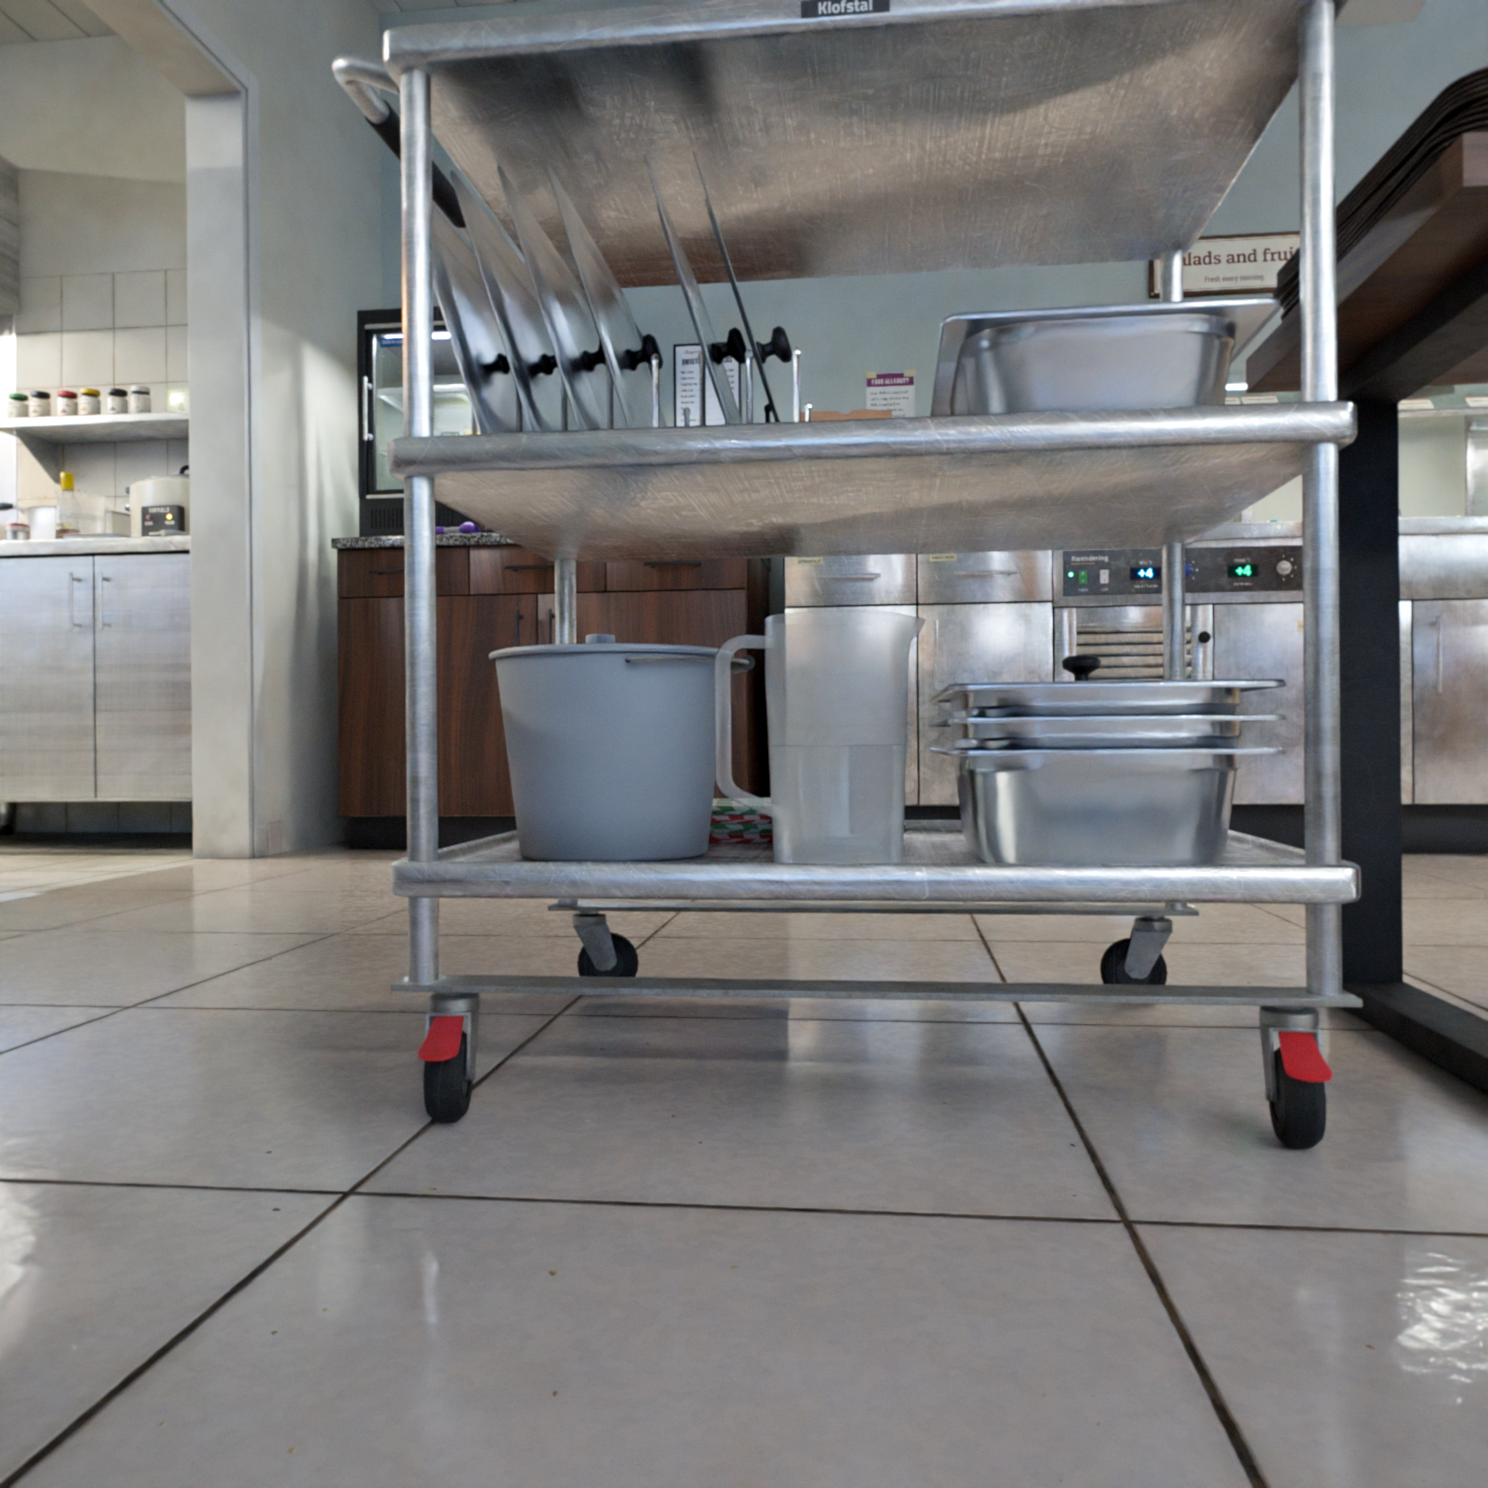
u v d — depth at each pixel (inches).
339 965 63.85
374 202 156.63
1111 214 48.97
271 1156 34.34
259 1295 25.68
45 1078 42.61
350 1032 49.01
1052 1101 38.89
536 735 41.06
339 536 145.67
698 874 36.46
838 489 40.61
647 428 36.68
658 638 127.32
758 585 138.92
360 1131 36.48
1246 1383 21.85
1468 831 118.51
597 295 41.65
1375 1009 47.58
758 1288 25.80
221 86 122.57
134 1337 23.90
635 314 154.75
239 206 123.77
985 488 40.65
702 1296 25.45
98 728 130.90
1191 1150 34.17
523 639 129.04
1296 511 145.33
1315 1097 33.08
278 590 130.81
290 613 133.43
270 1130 36.65
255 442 125.23
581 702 40.24
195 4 115.82
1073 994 35.33
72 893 96.09
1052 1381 21.97
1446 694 116.12
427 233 38.18
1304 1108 33.11
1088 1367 22.45
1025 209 48.44
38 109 164.37
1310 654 35.02
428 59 37.52
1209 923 75.60
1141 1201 30.45
